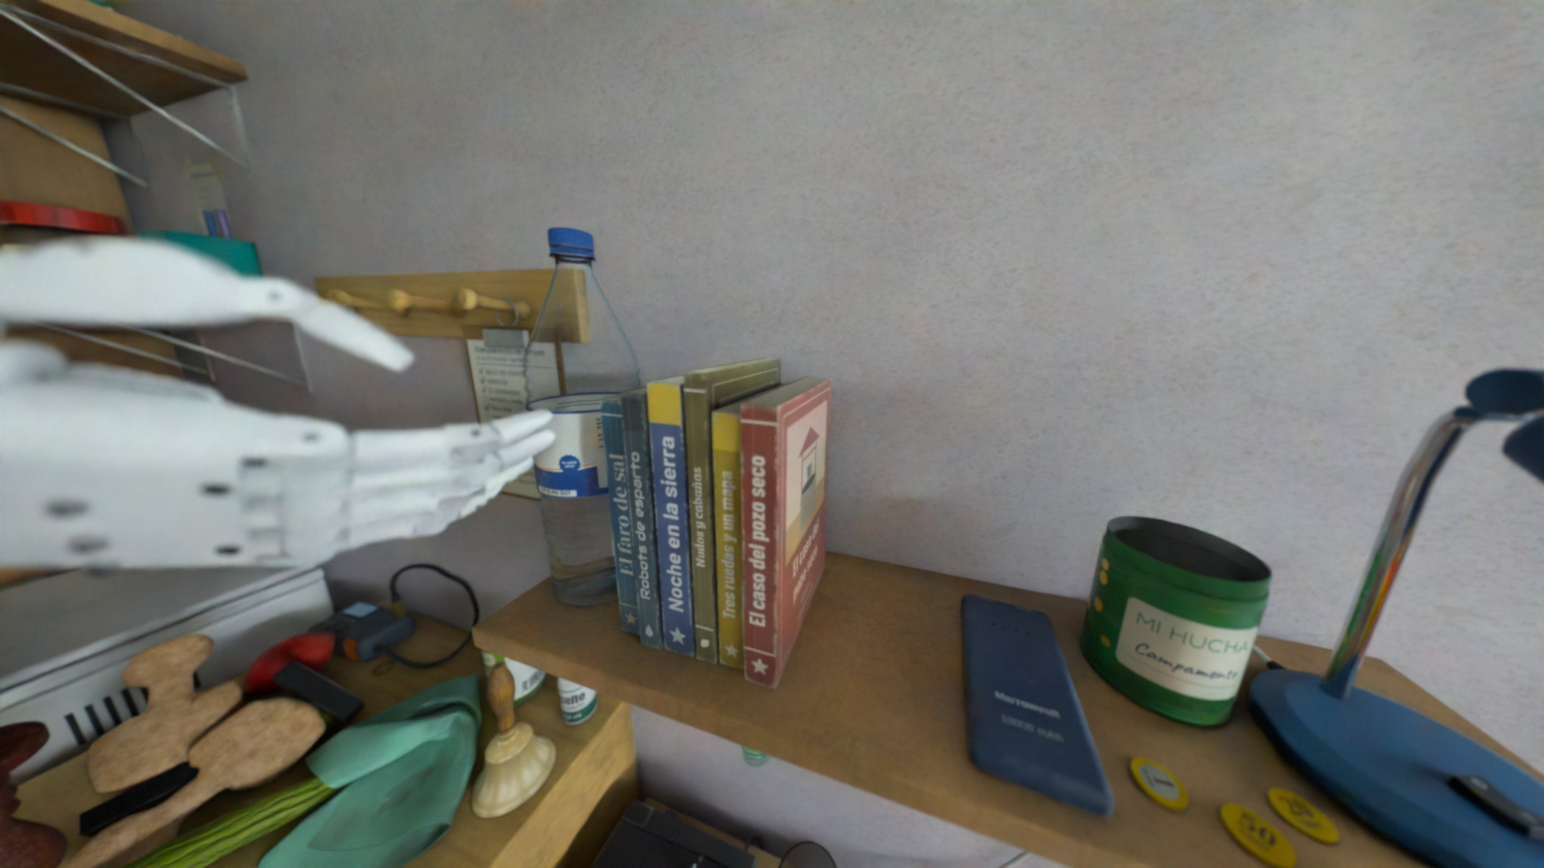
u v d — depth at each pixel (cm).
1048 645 27.6
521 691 52.6
